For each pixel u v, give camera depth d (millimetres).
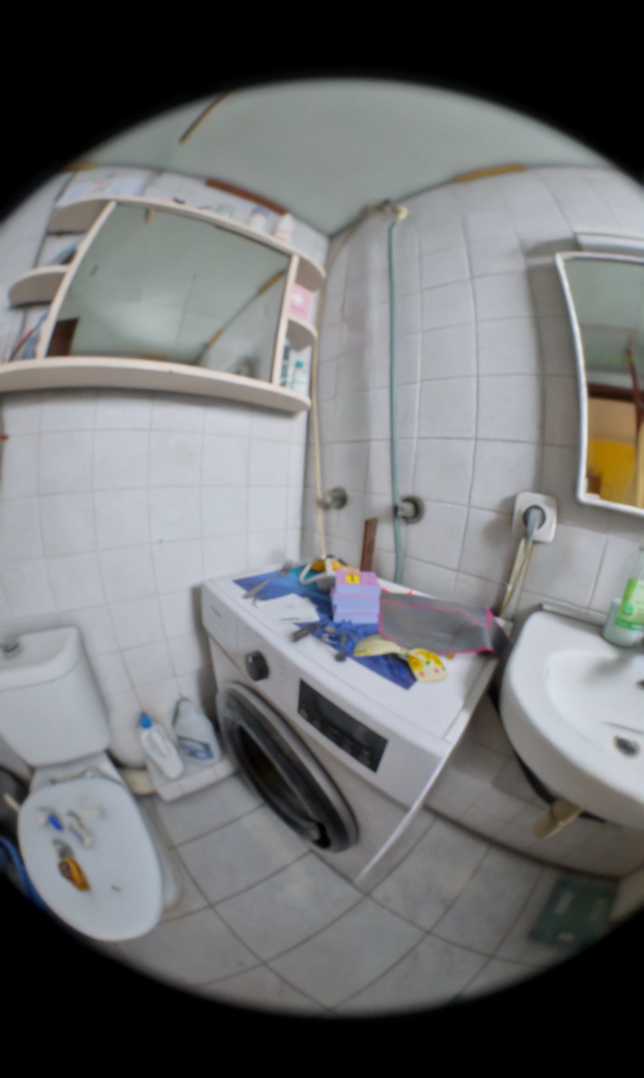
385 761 248
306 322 620
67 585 458
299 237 597
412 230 449
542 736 170
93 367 307
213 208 347
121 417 482
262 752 630
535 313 342
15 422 273
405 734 233
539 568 454
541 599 454
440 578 621
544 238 231
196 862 382
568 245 201
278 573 666
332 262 692
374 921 257
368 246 570
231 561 812
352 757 281
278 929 211
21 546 350
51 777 251
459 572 585
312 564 725
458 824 587
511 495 479
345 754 291
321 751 341
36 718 268
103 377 364
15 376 193
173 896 219
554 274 268
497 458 488
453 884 354
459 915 229
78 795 244
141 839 231
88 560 496
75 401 380
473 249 367
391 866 459
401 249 499
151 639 654
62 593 448
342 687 301
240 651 463
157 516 617
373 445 711
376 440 703
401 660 358
